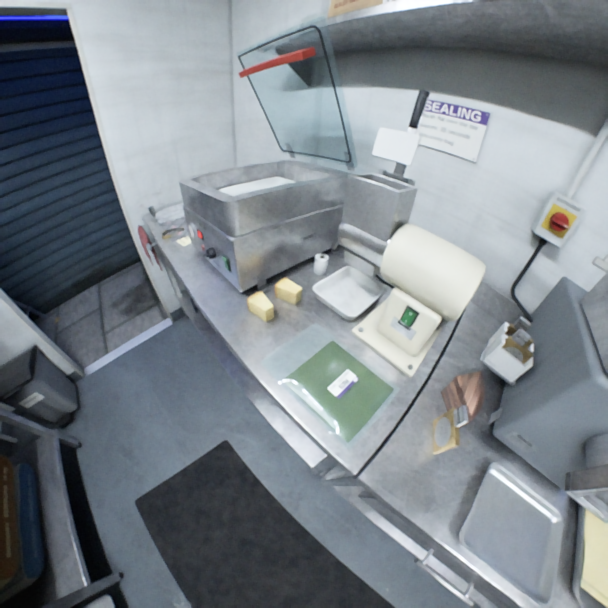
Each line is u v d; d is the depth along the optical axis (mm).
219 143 1128
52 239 1351
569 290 299
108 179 1515
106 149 701
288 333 527
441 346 513
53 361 951
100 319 1599
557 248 369
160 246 805
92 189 1446
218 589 508
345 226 460
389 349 488
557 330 287
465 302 315
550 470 223
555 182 308
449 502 256
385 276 429
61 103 838
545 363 279
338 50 467
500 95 297
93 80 471
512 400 324
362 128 637
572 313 257
